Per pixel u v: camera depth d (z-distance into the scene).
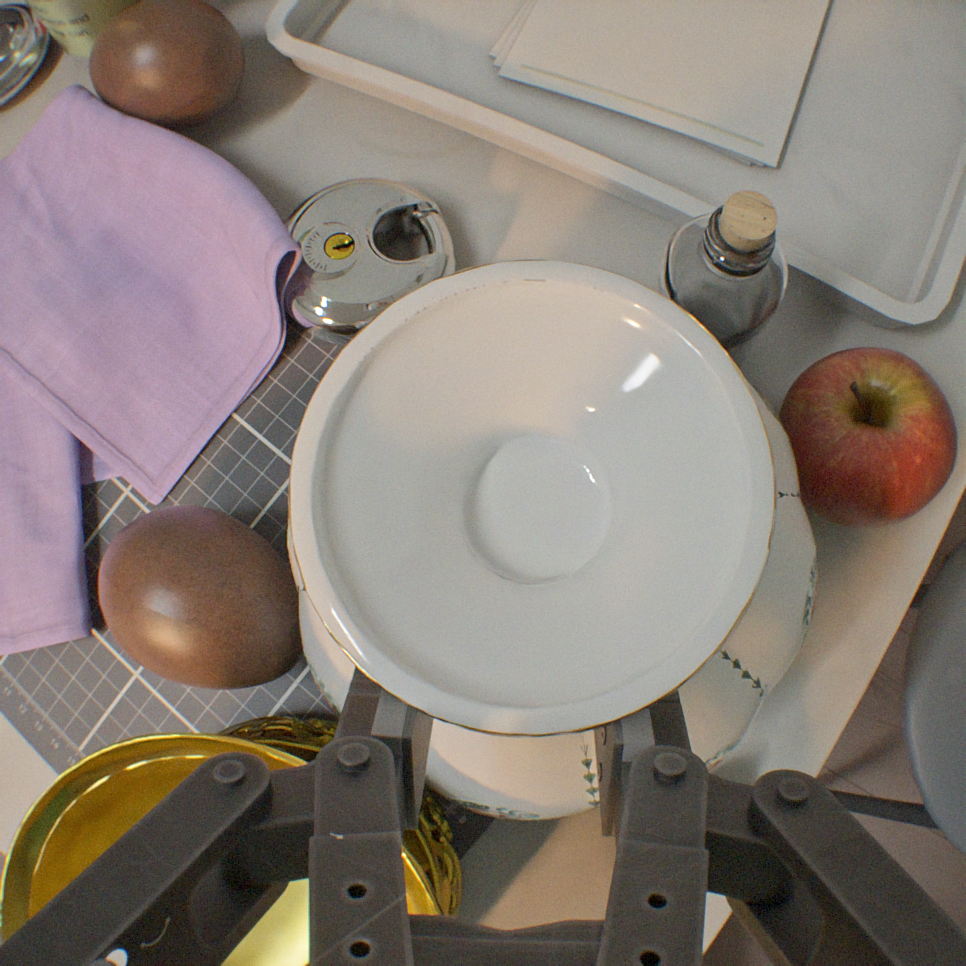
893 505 0.248
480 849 0.287
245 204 0.296
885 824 0.954
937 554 1.010
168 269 0.323
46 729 0.301
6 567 0.307
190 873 0.106
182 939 0.105
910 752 0.553
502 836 0.288
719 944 0.943
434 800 0.279
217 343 0.321
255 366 0.317
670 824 0.115
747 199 0.217
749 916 0.121
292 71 0.350
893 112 0.325
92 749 0.299
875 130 0.324
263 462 0.314
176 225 0.323
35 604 0.301
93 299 0.310
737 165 0.324
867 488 0.246
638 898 0.097
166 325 0.318
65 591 0.299
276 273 0.300
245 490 0.313
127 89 0.302
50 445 0.311
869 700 0.984
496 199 0.331
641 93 0.327
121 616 0.251
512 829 0.288
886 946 0.092
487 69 0.340
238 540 0.263
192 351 0.320
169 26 0.292
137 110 0.310
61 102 0.313
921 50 0.330
